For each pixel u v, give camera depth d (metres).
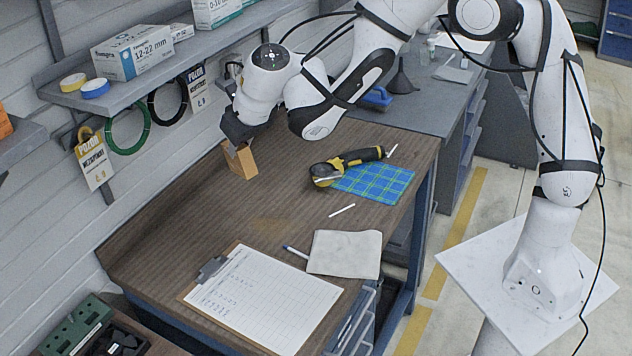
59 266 0.941
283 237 1.139
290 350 0.871
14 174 0.787
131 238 1.123
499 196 2.592
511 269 0.928
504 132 2.733
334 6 1.695
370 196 1.246
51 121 0.844
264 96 0.867
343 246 1.095
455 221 2.449
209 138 1.346
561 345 1.746
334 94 0.810
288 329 0.912
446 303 2.013
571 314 0.853
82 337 0.897
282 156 1.429
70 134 0.877
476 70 1.987
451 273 0.995
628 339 1.696
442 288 2.086
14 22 0.698
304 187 1.297
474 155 2.938
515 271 0.924
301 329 0.911
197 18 0.930
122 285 1.054
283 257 1.084
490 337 1.070
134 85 0.731
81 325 0.924
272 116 0.960
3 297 0.804
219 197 1.282
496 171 2.788
